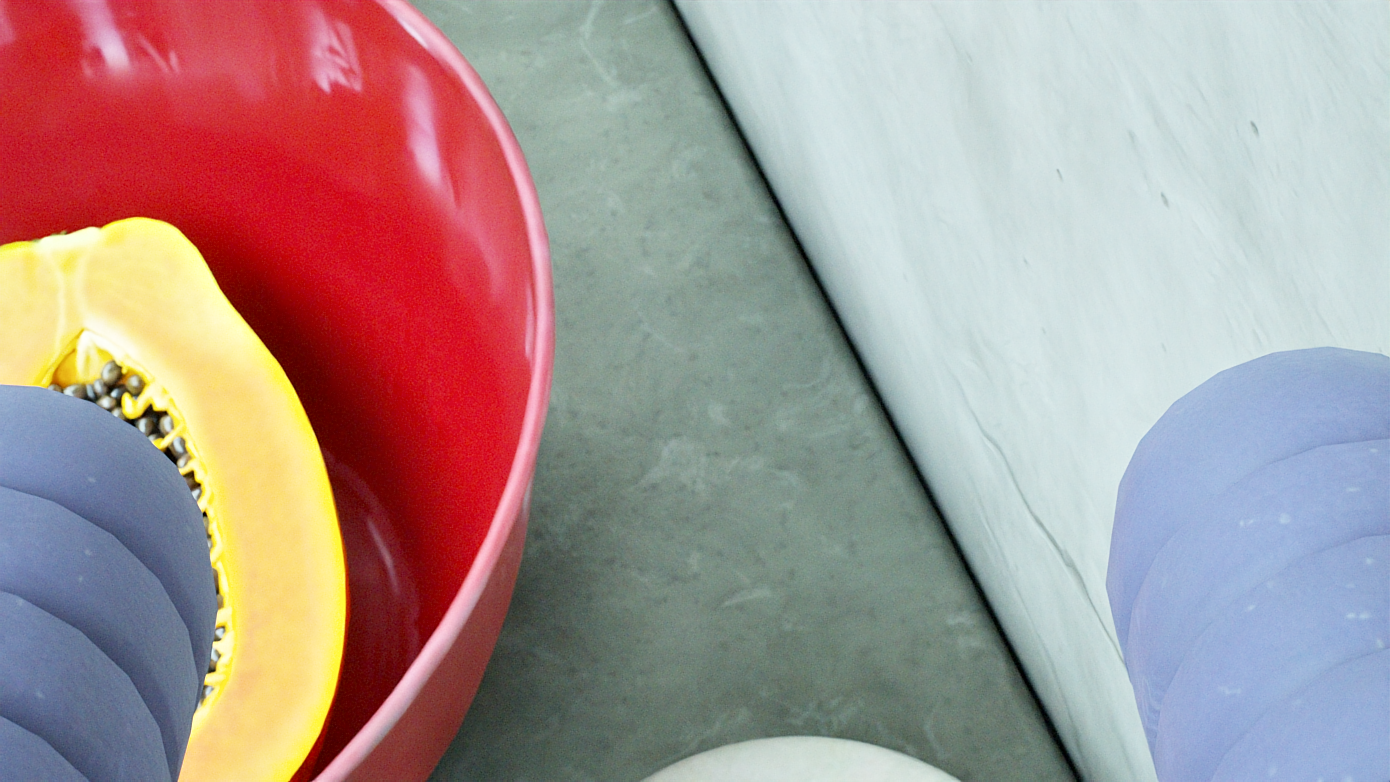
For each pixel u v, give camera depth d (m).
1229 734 0.081
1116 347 0.394
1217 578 0.086
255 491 0.604
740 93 0.707
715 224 0.708
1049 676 0.595
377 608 0.653
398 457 0.662
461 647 0.502
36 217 0.669
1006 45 0.384
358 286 0.651
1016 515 0.548
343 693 0.642
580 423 0.679
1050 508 0.505
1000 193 0.430
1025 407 0.487
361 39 0.591
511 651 0.645
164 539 0.093
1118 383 0.403
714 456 0.666
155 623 0.089
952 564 0.638
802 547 0.647
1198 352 0.348
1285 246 0.293
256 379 0.617
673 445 0.670
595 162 0.727
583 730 0.629
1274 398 0.092
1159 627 0.088
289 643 0.586
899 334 0.604
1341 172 0.264
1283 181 0.284
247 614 0.591
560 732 0.630
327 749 0.634
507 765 0.628
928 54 0.441
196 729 0.581
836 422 0.666
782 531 0.650
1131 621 0.092
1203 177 0.313
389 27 0.576
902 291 0.574
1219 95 0.293
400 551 0.657
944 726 0.613
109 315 0.630
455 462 0.639
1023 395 0.484
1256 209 0.297
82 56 0.638
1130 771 0.540
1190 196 0.322
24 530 0.087
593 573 0.653
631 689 0.633
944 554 0.639
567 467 0.672
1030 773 0.603
